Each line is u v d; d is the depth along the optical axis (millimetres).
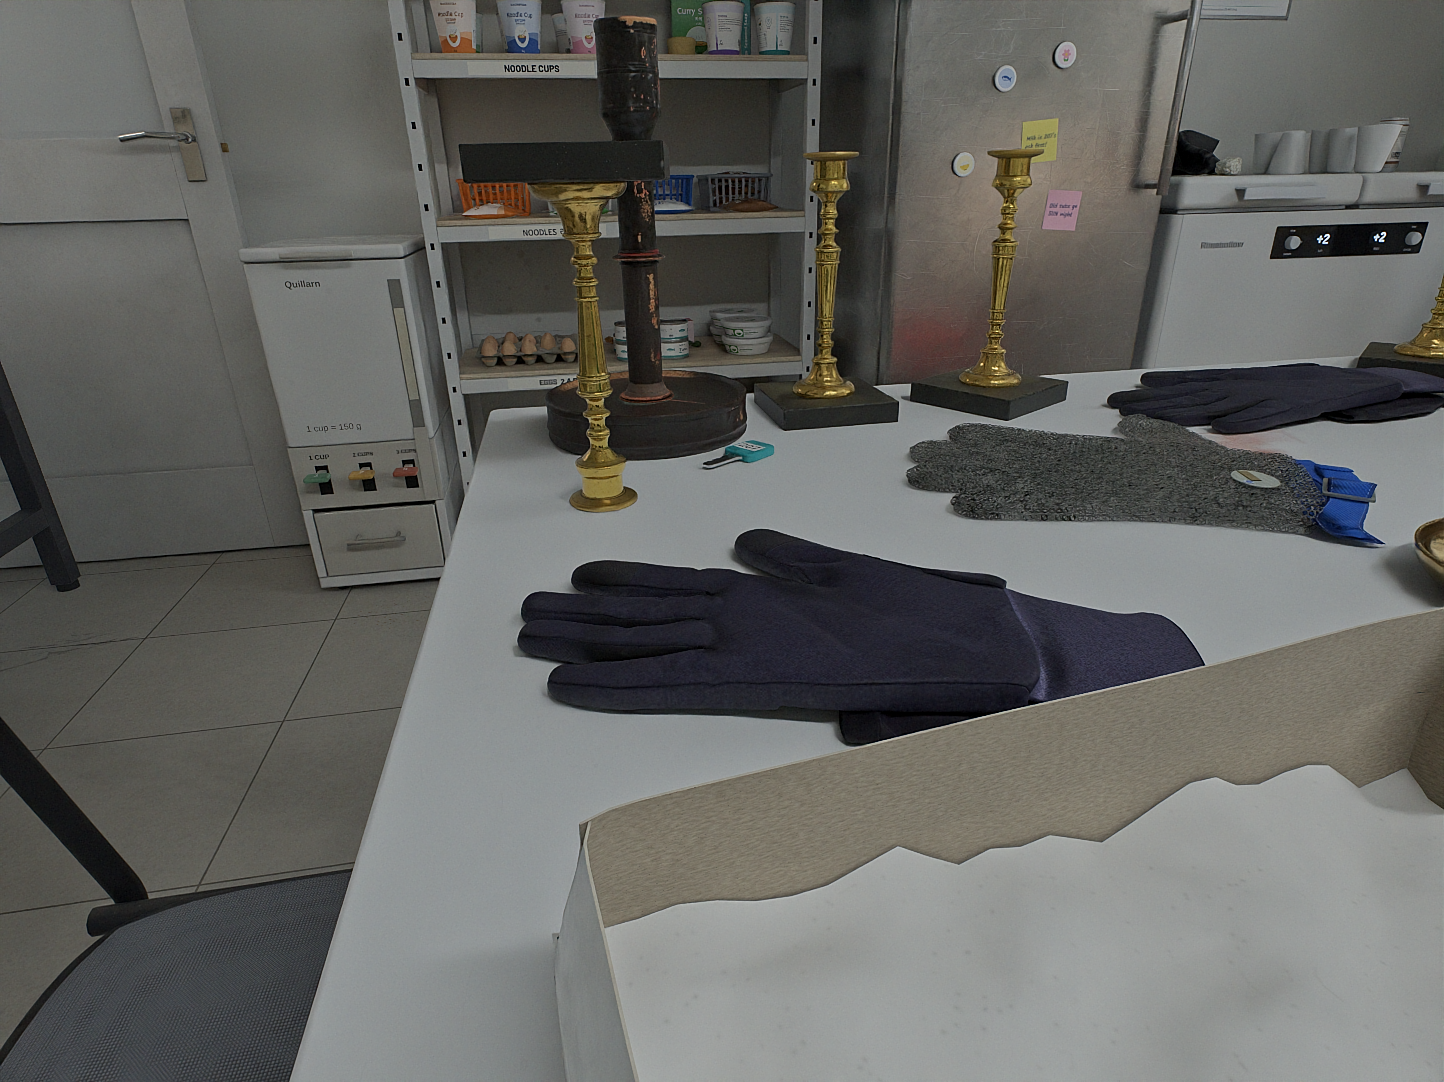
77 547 2181
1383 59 2443
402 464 1912
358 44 1968
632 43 494
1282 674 184
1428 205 1897
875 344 1830
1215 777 197
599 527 440
